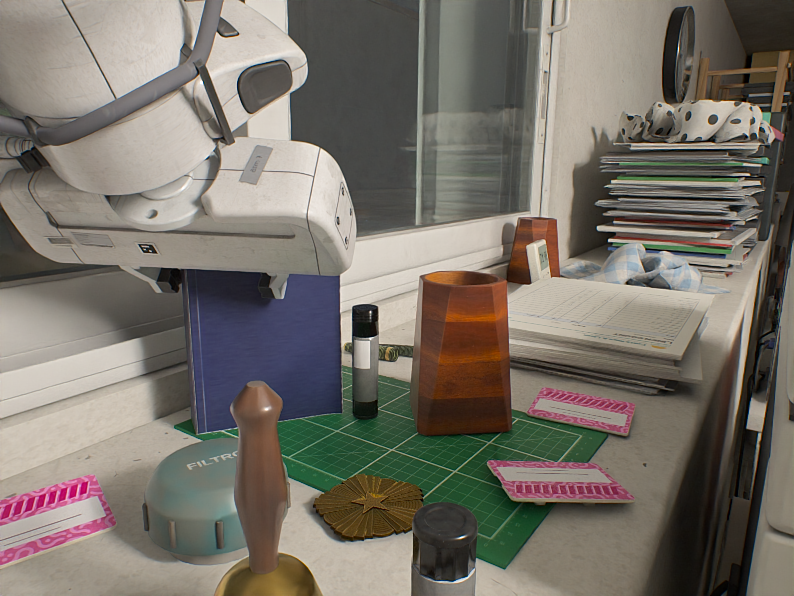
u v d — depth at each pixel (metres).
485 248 0.971
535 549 0.304
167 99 0.244
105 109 0.224
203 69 0.237
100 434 0.423
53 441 0.395
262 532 0.193
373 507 0.332
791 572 0.210
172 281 0.407
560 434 0.430
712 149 1.072
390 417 0.456
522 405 0.489
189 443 0.416
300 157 0.317
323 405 0.457
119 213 0.311
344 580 0.280
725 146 1.038
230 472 0.296
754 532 0.310
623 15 1.415
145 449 0.406
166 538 0.281
